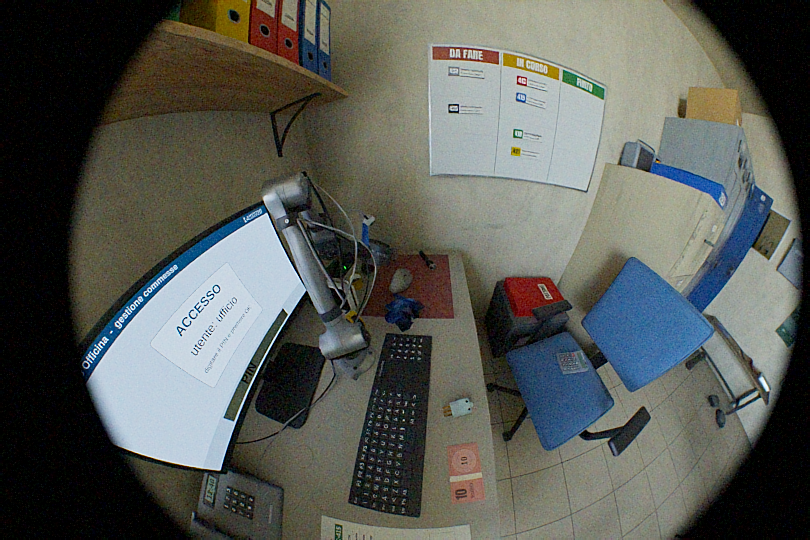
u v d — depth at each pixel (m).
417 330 0.496
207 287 0.151
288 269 0.381
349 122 0.554
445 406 0.317
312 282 0.272
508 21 0.262
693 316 0.171
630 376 0.350
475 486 0.168
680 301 0.224
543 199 0.754
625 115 0.397
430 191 0.760
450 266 0.768
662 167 0.311
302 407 0.266
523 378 0.572
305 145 0.578
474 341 0.461
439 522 0.110
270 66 0.132
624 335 0.422
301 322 0.492
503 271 1.049
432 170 0.688
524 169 0.662
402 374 0.371
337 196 0.762
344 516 0.098
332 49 0.331
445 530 0.095
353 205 0.796
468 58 0.390
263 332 0.272
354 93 0.477
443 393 0.343
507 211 0.808
